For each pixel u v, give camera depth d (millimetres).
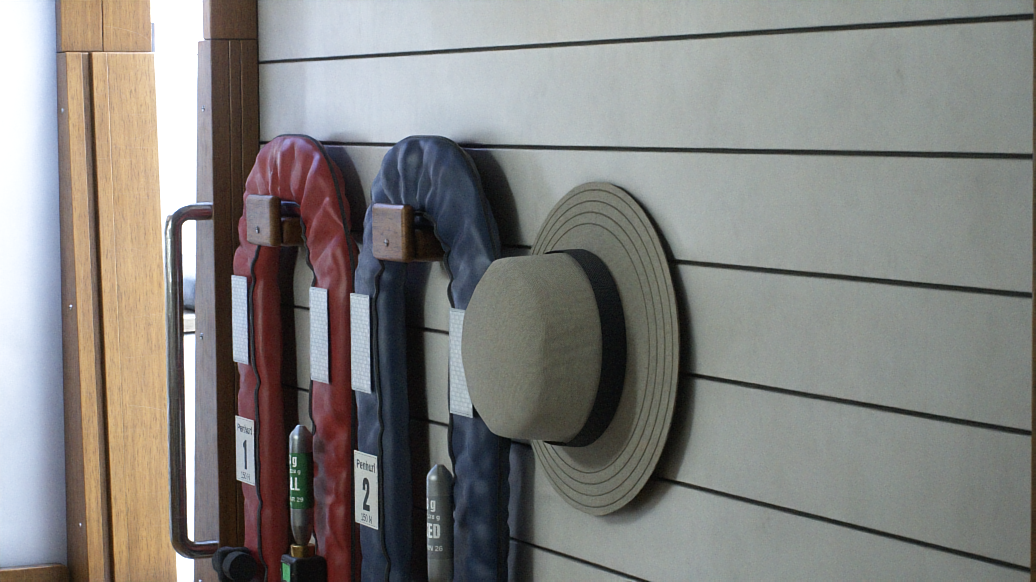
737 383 2091
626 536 2260
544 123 2370
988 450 1783
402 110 2657
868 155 1904
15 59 3541
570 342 2176
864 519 1924
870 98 1895
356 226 2779
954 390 1816
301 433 2739
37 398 3584
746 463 2073
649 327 2171
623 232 2218
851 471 1938
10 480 3574
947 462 1827
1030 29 1723
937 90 1820
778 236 2017
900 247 1869
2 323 3555
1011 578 1765
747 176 2055
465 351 2294
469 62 2509
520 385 2190
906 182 1859
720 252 2097
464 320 2297
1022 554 1753
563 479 2320
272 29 2981
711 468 2124
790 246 2002
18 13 3539
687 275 2146
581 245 2281
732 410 2090
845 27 1930
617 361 2185
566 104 2329
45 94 3563
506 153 2443
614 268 2222
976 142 1782
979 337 1787
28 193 3561
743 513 2081
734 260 2078
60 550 3611
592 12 2278
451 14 2541
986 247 1776
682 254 2152
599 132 2275
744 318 2067
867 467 1918
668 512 2191
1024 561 1752
